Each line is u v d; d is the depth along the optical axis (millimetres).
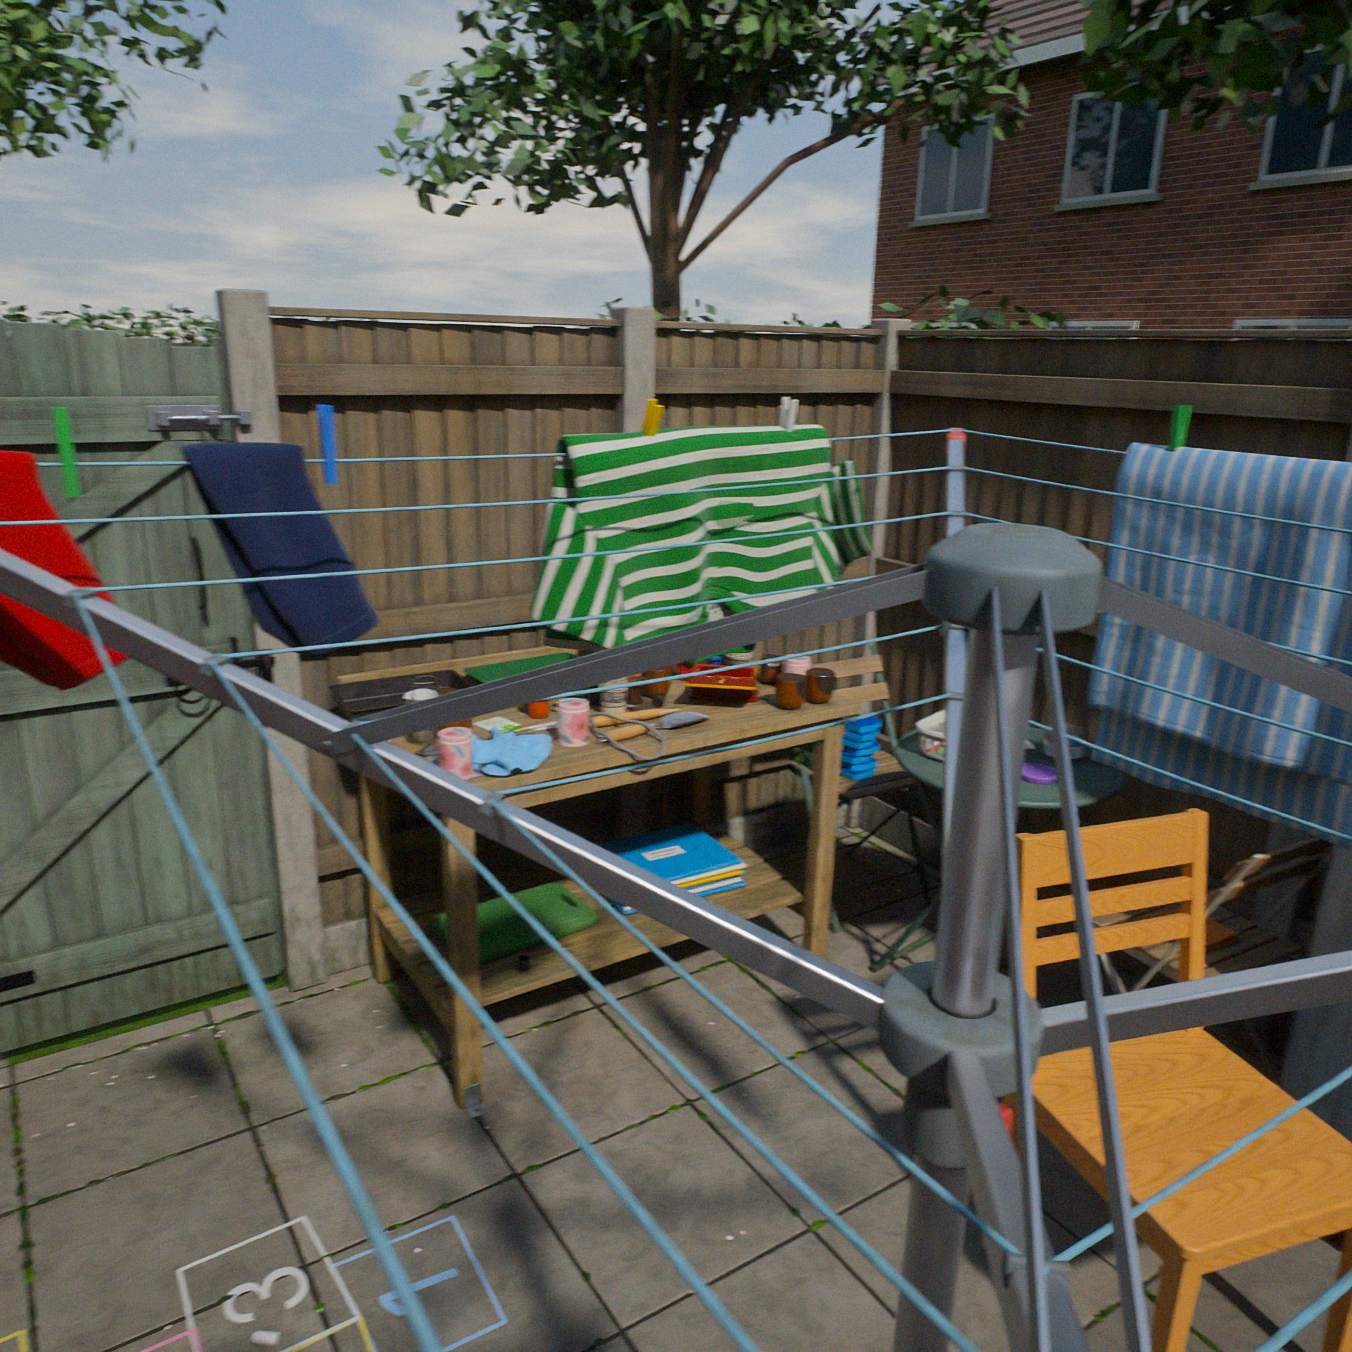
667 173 9356
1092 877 2026
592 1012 2922
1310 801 1155
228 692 789
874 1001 751
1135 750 1318
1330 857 2097
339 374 2627
